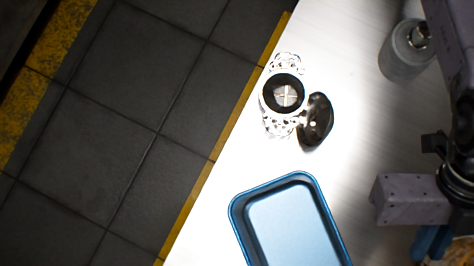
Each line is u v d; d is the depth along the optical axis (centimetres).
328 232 86.3
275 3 185.6
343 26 99.9
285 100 97.5
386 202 67.5
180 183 175.5
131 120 179.3
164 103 180.1
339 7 100.5
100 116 179.7
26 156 177.7
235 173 95.5
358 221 93.7
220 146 177.4
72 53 183.6
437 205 68.5
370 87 97.8
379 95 97.5
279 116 94.5
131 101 180.4
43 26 185.5
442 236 75.0
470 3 69.2
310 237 86.1
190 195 174.8
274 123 96.9
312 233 86.2
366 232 93.4
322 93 92.6
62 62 183.1
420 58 88.0
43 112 180.2
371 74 98.2
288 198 87.2
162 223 173.4
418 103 97.2
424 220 70.0
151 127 178.8
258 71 181.5
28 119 179.9
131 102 180.3
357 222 93.7
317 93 93.9
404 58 88.0
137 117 179.4
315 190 88.1
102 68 182.5
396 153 95.7
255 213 86.9
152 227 173.2
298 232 86.3
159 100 180.3
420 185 69.5
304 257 85.6
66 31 185.0
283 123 94.3
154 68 182.2
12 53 165.5
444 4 70.2
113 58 183.1
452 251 86.7
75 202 174.9
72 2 186.8
